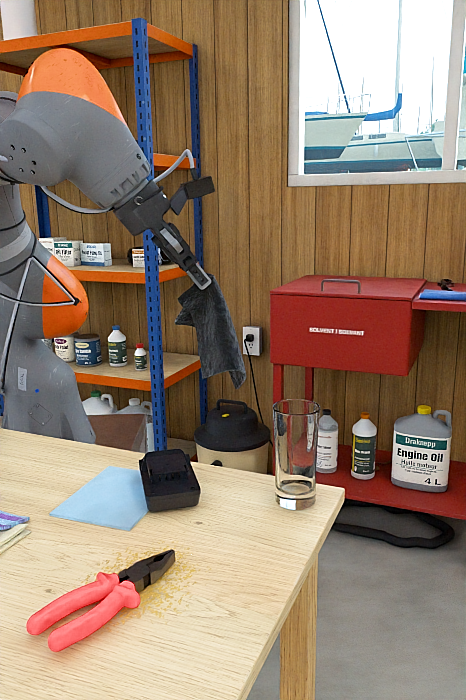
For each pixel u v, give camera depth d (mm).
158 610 616
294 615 866
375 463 2283
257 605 621
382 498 2019
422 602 1824
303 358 1981
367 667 1577
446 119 2088
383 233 2250
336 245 2331
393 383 2372
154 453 888
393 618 1757
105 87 800
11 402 1414
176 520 787
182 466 850
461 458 2335
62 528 773
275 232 2416
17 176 818
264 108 2315
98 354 2551
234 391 2667
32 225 2891
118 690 516
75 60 773
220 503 829
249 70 2303
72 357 2613
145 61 2032
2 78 2758
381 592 1873
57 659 552
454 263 2176
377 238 2263
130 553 715
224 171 2440
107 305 2828
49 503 837
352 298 1868
